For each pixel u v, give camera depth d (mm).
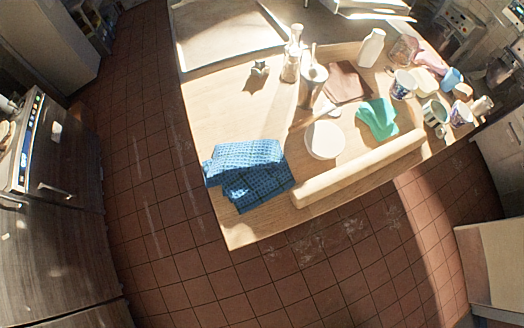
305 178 476
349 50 623
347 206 1355
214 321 1106
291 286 1193
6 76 920
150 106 1598
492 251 854
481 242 967
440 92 589
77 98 1681
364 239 1285
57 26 901
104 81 1735
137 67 1771
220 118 523
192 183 1392
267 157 439
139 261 1208
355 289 1178
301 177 477
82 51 1367
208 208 1341
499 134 1101
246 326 1102
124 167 1421
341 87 557
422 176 1428
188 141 1490
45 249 559
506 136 1026
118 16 2260
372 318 1103
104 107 1615
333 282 1198
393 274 1200
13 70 779
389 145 458
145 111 1582
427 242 1262
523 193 924
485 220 1295
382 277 1197
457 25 1122
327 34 650
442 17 1217
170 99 1616
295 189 422
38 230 554
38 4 572
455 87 554
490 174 1449
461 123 494
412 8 1482
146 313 1090
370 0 562
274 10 700
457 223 1300
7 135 492
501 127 1058
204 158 488
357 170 432
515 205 1030
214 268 1221
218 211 450
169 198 1357
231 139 504
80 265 760
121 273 1169
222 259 1241
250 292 1178
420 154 502
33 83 1076
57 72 1265
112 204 1327
